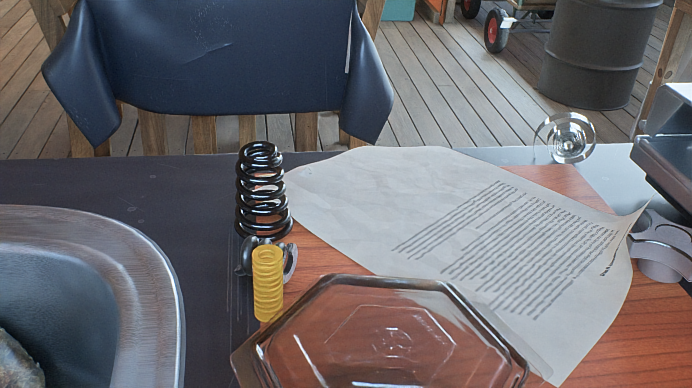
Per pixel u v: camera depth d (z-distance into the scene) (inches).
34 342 20.32
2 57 129.34
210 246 19.17
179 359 15.22
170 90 71.98
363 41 70.37
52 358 20.62
